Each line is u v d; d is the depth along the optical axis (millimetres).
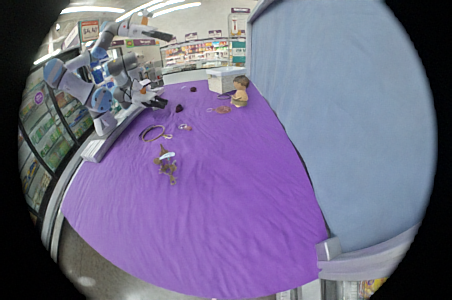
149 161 317
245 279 115
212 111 530
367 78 83
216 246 166
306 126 284
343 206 134
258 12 420
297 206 212
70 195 164
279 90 452
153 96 478
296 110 325
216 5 3764
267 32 444
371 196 80
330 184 180
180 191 251
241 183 267
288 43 299
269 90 576
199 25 4582
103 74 1171
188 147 360
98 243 108
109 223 160
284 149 342
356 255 52
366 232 65
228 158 324
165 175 283
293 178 266
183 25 4468
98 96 238
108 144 362
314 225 172
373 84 75
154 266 119
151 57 4619
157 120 499
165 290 379
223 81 653
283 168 291
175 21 4211
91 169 273
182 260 140
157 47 4897
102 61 1065
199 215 211
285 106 403
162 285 92
